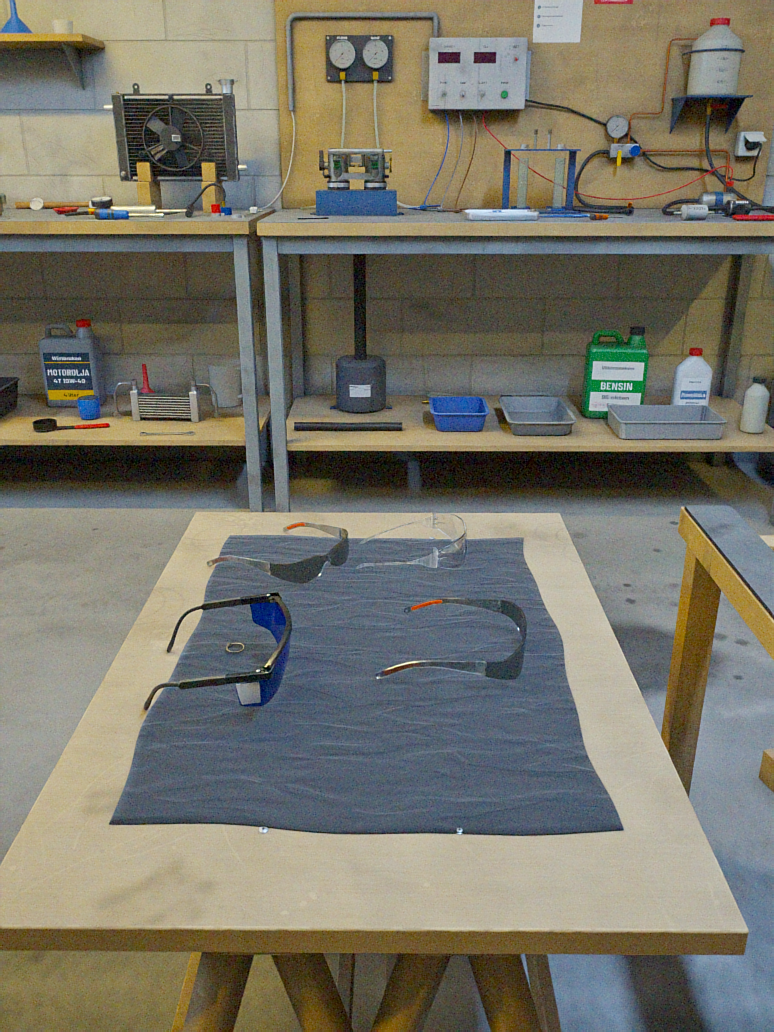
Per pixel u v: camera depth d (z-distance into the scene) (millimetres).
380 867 696
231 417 2978
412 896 669
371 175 2650
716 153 2941
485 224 2432
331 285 3130
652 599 2330
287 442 2722
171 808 756
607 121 2891
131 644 1011
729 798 1612
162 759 817
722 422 2713
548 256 3088
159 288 3139
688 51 2830
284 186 2990
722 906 660
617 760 818
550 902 663
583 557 2571
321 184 2987
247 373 2662
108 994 1237
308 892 672
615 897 668
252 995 1236
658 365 3227
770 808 1588
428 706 896
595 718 879
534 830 731
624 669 962
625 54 2835
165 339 3206
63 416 2989
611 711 890
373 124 2917
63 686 1950
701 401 2939
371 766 808
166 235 2521
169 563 1210
